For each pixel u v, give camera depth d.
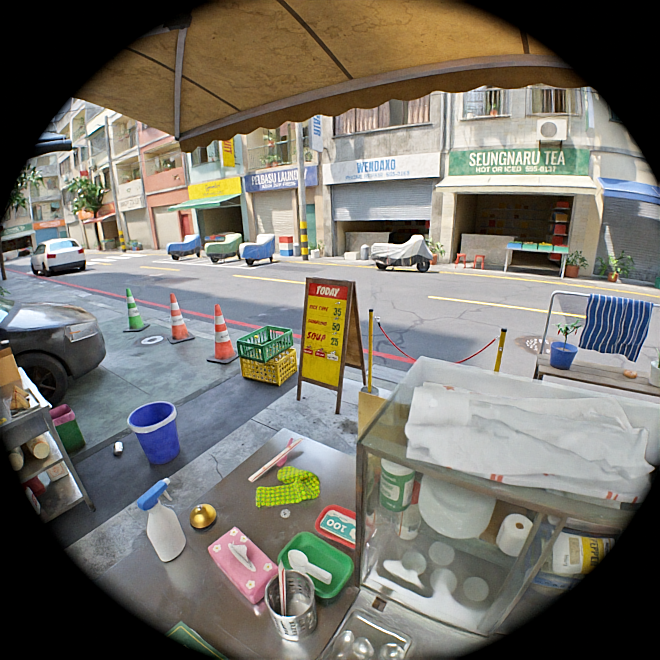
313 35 1.416
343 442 2.326
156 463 2.085
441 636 0.569
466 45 1.323
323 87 1.888
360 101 1.867
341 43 1.449
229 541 0.758
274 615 0.542
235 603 0.655
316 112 2.034
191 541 0.810
